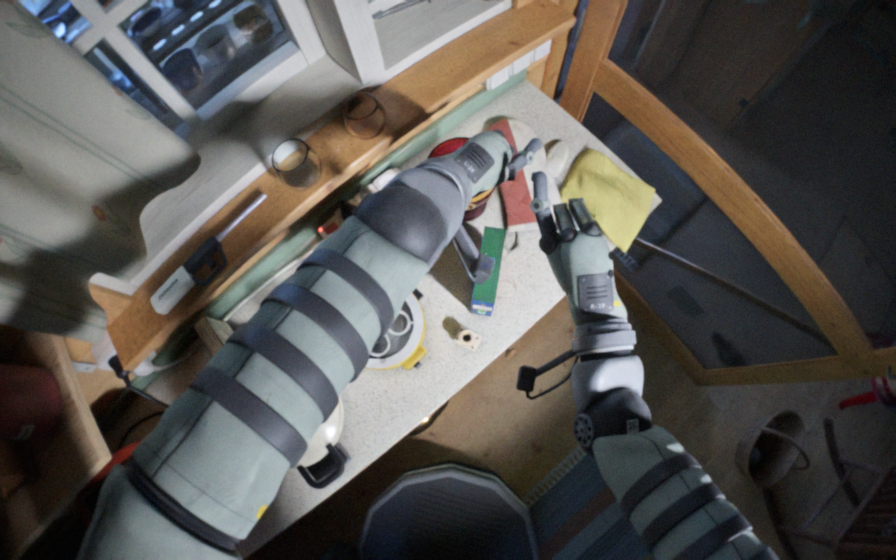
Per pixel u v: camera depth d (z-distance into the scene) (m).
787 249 0.719
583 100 0.981
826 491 1.349
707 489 0.255
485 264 0.391
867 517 0.933
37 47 0.183
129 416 0.731
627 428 0.333
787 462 1.310
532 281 0.777
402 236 0.297
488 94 0.852
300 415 0.202
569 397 1.552
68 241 0.286
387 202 0.301
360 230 0.279
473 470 1.335
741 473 1.395
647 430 0.333
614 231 0.790
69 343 0.497
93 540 0.125
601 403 0.354
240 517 0.165
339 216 0.784
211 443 0.165
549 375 1.578
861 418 1.421
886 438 1.375
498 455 1.506
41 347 0.399
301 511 0.679
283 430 0.190
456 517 1.216
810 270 0.690
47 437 0.361
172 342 0.721
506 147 0.436
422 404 0.726
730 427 1.477
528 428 1.528
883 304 0.557
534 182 0.402
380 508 1.231
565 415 1.534
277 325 0.215
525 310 0.763
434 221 0.312
